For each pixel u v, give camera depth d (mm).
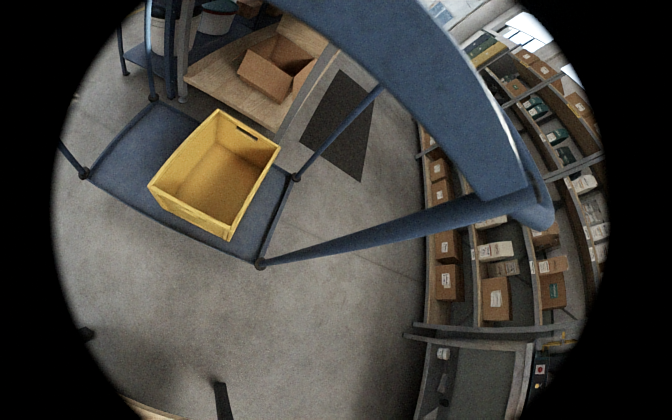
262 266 671
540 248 941
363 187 1496
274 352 768
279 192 899
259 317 791
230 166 781
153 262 611
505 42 1909
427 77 58
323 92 1617
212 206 691
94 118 525
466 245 1671
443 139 79
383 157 1828
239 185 781
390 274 1369
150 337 505
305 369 813
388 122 2185
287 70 1132
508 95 1465
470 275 1504
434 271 1481
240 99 860
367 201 1470
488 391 846
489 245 1134
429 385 922
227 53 893
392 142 2058
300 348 841
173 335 564
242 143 737
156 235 647
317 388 803
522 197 92
